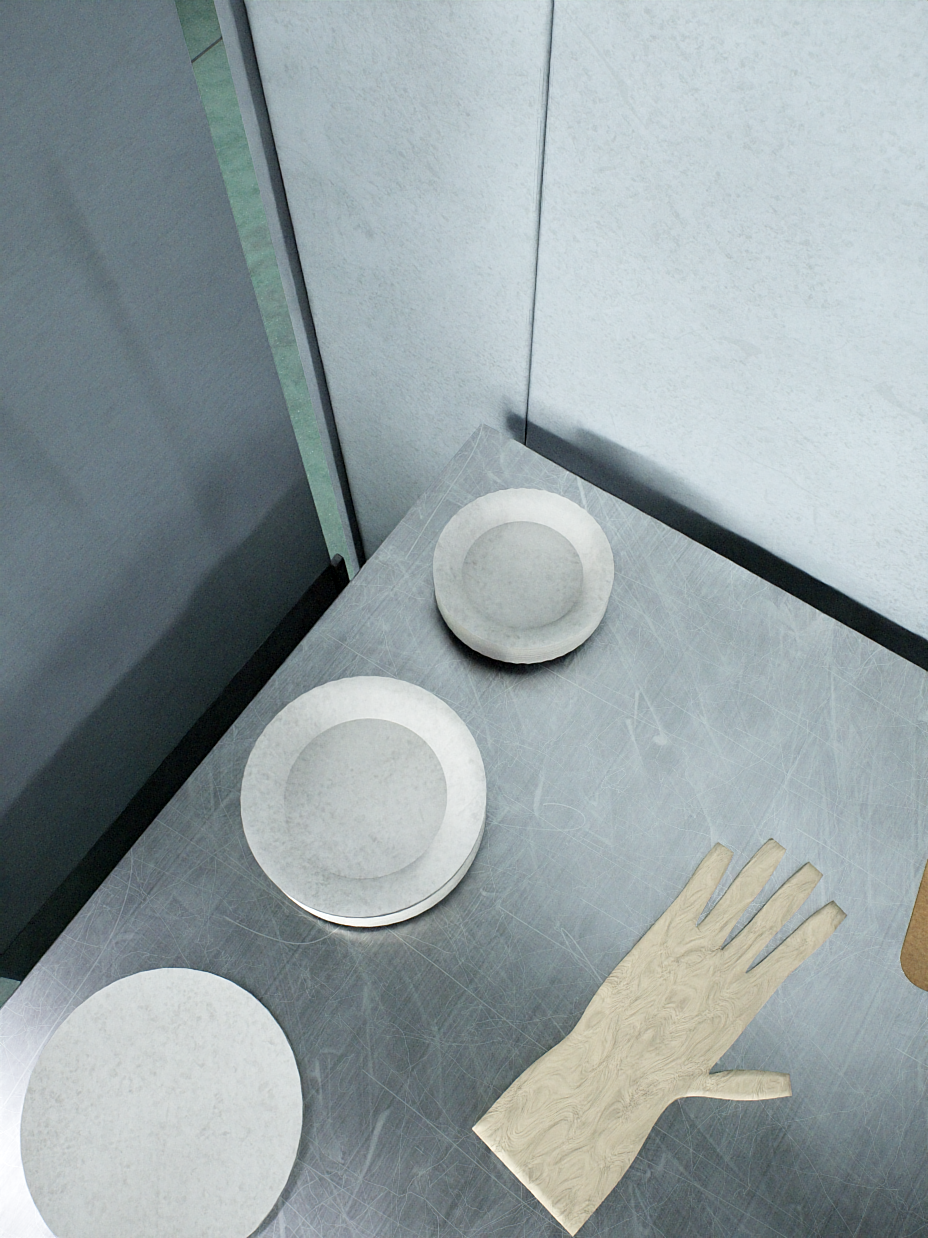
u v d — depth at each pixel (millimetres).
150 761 1271
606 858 766
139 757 1240
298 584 1375
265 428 1089
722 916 739
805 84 529
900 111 509
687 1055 698
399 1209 664
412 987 727
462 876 743
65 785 1120
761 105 555
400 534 893
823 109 534
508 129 681
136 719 1183
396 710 763
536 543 851
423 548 886
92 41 644
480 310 863
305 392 1933
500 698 824
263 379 1034
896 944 734
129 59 677
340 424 1207
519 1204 665
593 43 587
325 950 739
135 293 806
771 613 854
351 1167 676
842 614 895
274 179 879
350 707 764
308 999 724
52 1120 681
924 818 775
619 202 674
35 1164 669
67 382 794
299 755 755
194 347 909
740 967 723
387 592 868
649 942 732
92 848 1256
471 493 911
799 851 766
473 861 766
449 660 839
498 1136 677
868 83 508
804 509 812
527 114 661
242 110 818
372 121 755
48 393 782
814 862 762
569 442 942
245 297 935
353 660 841
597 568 826
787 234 613
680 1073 693
